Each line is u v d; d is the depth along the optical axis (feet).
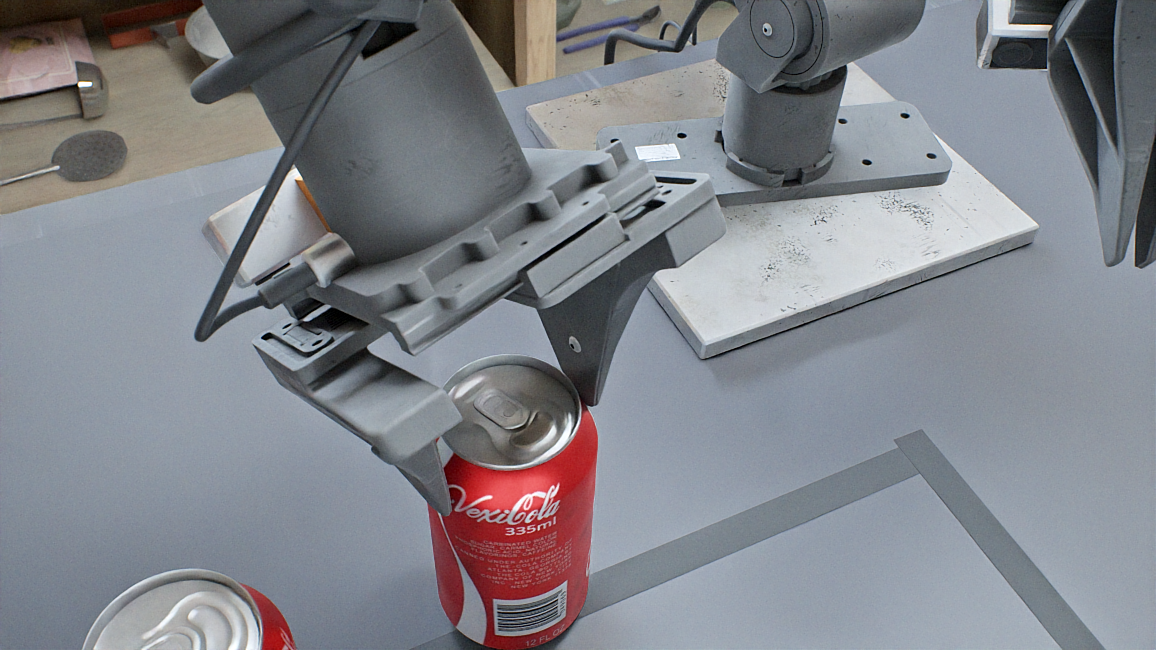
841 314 1.892
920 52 2.475
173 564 1.514
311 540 1.548
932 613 1.500
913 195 2.051
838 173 2.036
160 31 5.829
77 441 1.653
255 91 0.908
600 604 1.493
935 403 1.760
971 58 2.465
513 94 2.328
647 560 1.542
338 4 0.745
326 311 1.096
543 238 0.874
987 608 1.508
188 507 1.579
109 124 5.350
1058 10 1.262
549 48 5.421
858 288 1.875
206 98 0.921
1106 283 1.968
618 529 1.577
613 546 1.557
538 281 0.882
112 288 1.878
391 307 0.871
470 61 0.920
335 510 1.584
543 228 0.893
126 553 1.524
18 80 5.380
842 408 1.747
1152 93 1.112
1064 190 2.148
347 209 0.916
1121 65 1.100
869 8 1.707
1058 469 1.677
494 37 6.655
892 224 1.991
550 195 0.903
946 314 1.900
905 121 2.157
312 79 0.858
